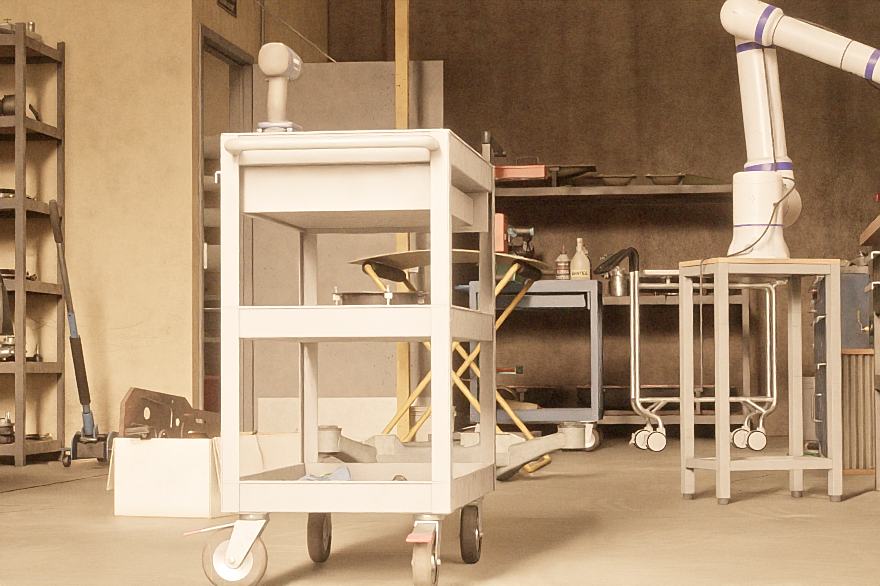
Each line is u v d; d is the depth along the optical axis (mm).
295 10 12385
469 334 4268
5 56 10093
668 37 13192
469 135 13349
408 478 4714
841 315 9054
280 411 11064
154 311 9995
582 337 13208
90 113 10070
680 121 13165
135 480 6140
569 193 12418
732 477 8193
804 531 5485
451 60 13380
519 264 8674
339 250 11060
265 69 4069
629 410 12542
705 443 11882
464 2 13380
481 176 4495
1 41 9514
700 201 13095
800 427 6951
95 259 10043
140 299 10006
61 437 10021
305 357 4759
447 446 3944
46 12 10116
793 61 13079
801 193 13046
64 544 5190
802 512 6202
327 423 11036
